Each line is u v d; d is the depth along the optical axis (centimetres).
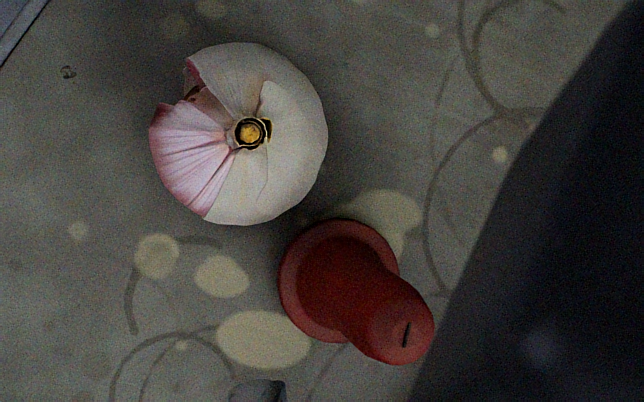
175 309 29.4
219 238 29.5
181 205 29.1
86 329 28.8
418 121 30.5
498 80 31.0
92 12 28.1
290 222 29.9
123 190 28.7
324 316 27.1
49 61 27.9
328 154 30.0
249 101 24.1
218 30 28.9
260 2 29.1
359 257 26.9
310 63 29.6
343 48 29.8
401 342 21.4
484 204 31.2
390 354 21.7
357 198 30.3
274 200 25.2
